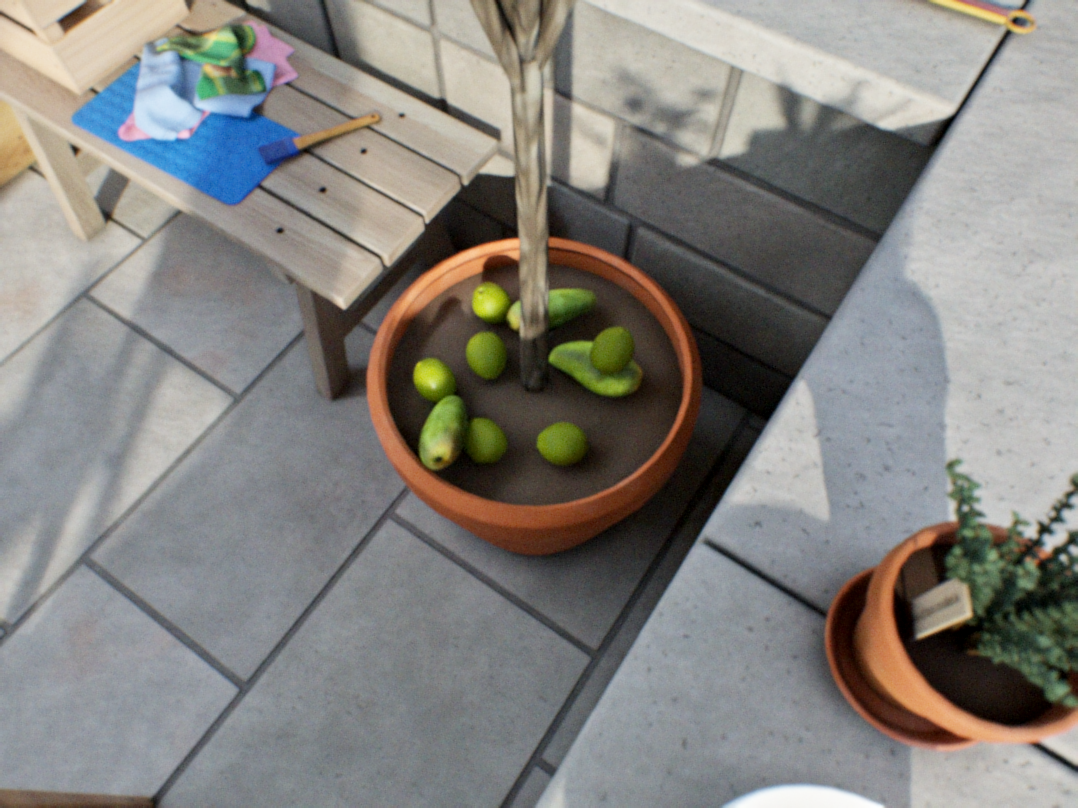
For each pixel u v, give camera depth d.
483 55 1.226
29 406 1.575
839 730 0.547
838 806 0.465
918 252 0.739
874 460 0.641
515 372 1.177
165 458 1.521
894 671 0.458
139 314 1.676
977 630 0.478
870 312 0.709
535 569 1.415
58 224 1.790
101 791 1.255
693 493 1.481
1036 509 0.621
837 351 0.690
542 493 1.087
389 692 1.319
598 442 1.123
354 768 1.266
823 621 0.583
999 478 0.634
